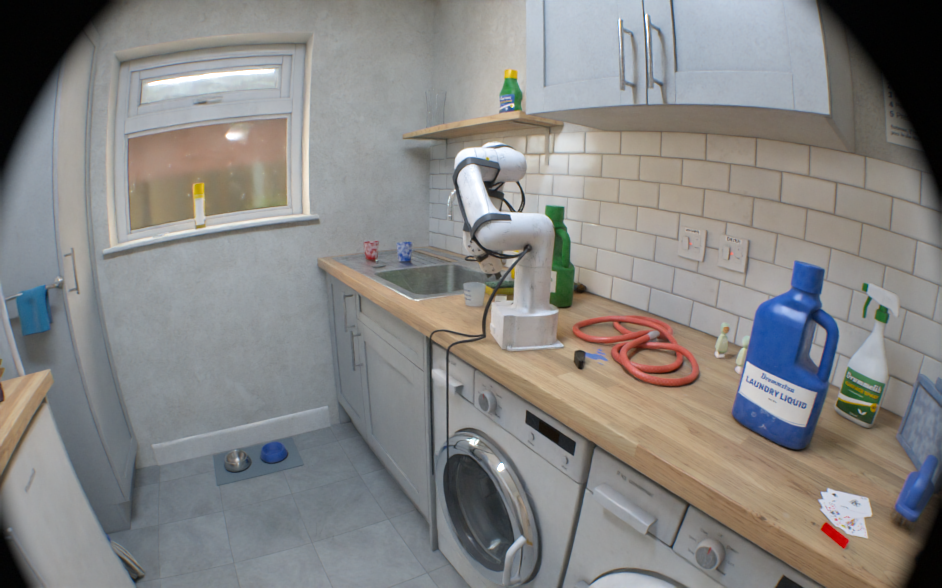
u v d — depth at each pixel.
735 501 0.471
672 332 1.054
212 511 1.617
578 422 0.714
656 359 0.917
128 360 1.649
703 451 0.583
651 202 1.158
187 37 1.304
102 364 1.428
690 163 1.012
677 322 1.171
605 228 1.332
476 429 1.136
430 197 2.248
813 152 0.700
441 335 1.072
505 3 1.434
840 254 0.709
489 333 1.051
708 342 1.028
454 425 1.230
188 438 1.921
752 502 0.464
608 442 0.661
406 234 2.266
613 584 0.714
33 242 0.912
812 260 0.778
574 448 0.811
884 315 0.539
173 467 1.857
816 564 0.358
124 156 1.479
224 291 1.844
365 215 2.112
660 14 0.645
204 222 1.745
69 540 0.667
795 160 0.749
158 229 1.697
